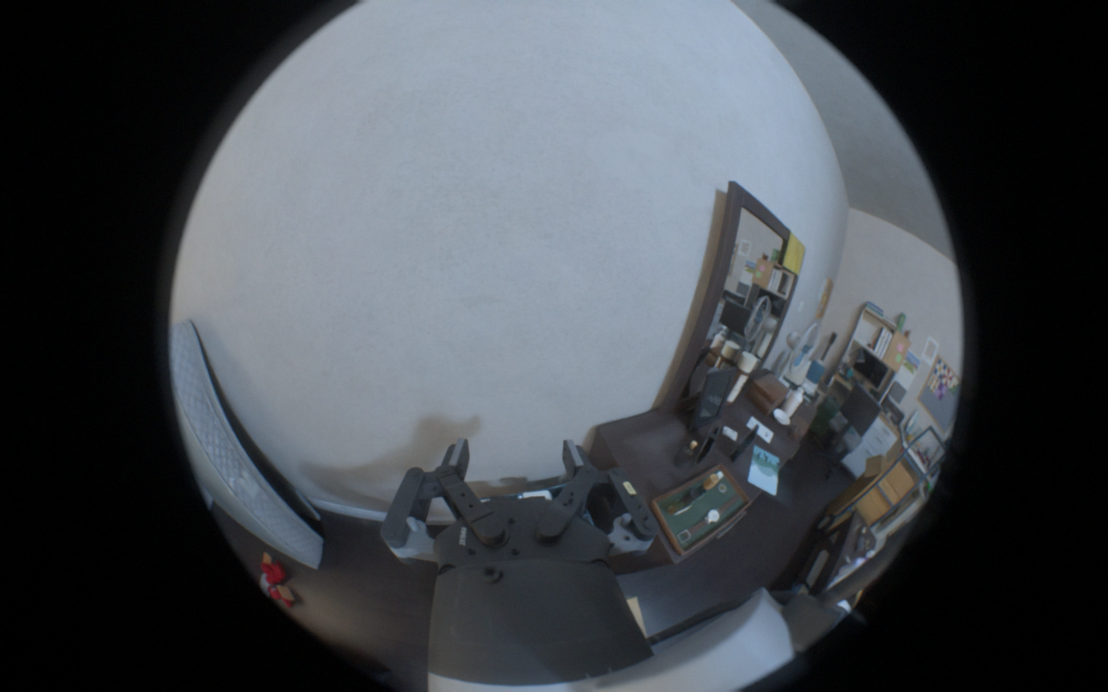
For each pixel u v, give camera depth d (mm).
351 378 348
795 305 900
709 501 400
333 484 473
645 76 222
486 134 241
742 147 347
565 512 88
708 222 442
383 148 188
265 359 212
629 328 521
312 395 316
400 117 169
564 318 453
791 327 1022
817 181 495
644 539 76
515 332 434
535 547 70
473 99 197
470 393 470
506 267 367
